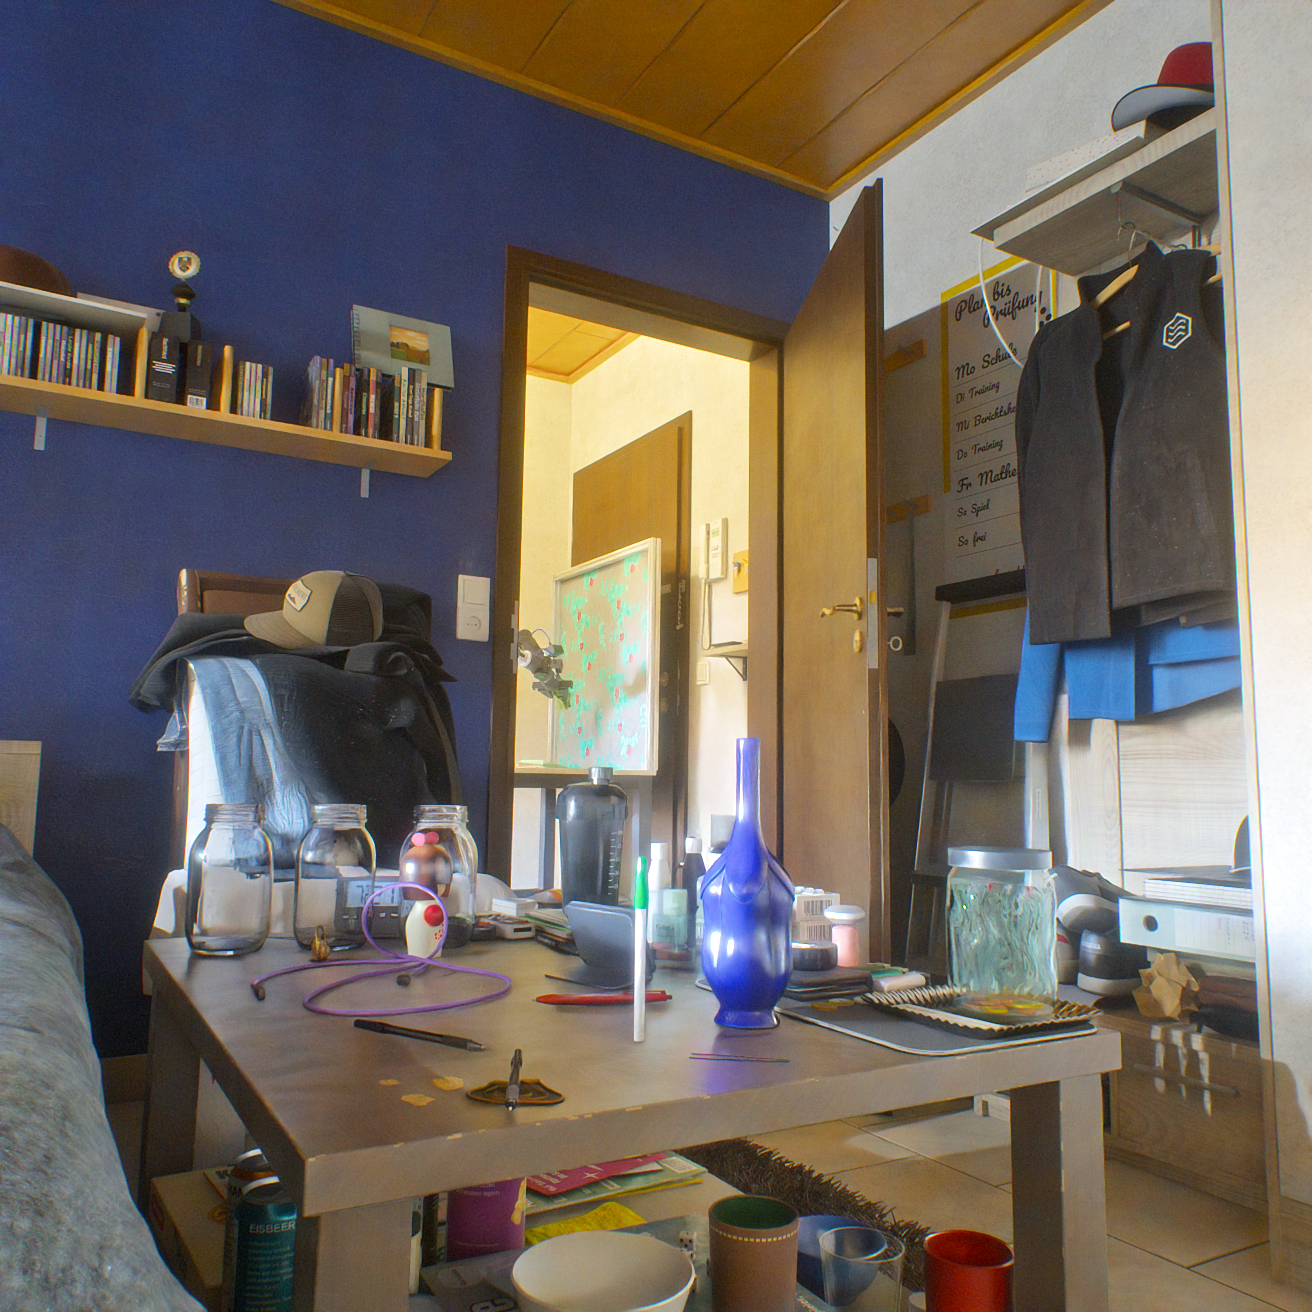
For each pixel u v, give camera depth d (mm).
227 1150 1509
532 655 3777
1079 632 2087
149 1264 310
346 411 2402
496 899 1602
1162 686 2145
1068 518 2128
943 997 1039
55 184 2291
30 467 2218
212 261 2438
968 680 2643
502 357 2772
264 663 2012
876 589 2288
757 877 932
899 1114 2188
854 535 2392
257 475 2443
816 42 2705
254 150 2509
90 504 2267
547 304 2986
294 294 2524
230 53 2502
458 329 2724
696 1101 725
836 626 2526
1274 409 1561
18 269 2081
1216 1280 1474
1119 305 2156
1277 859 1511
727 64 2793
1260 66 1618
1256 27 1628
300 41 2588
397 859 1997
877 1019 957
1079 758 2415
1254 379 1590
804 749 2818
